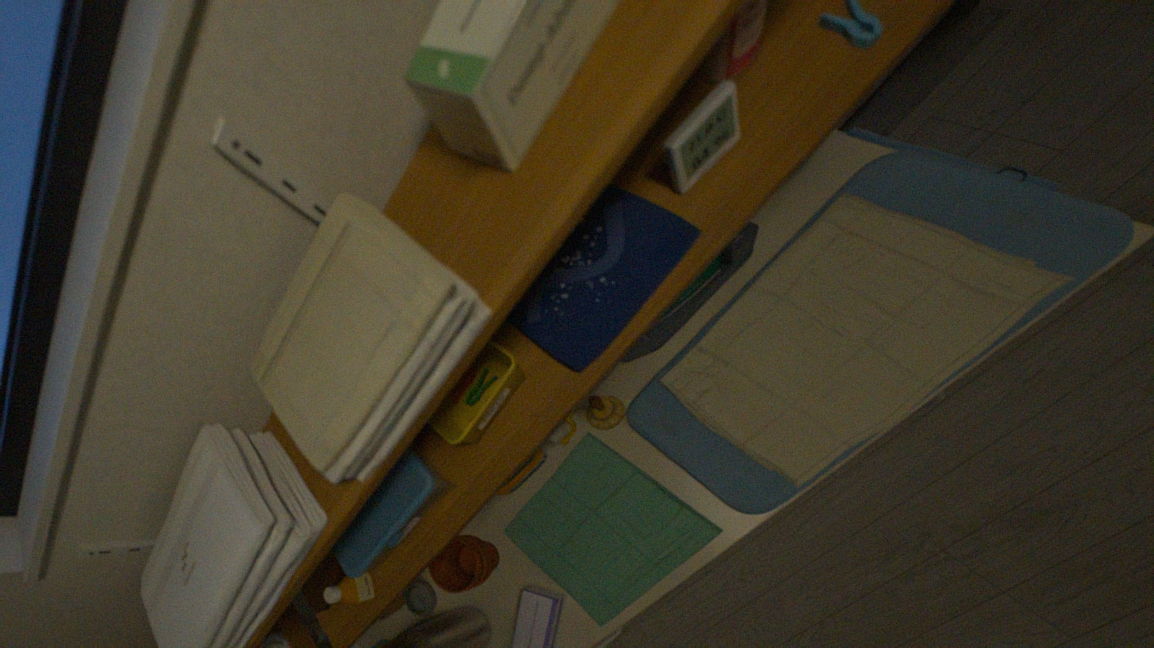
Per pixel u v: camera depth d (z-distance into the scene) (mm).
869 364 637
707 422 777
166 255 361
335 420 371
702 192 457
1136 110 909
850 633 1215
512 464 604
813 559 1271
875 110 1176
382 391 344
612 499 907
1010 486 1028
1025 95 1008
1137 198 910
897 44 361
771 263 715
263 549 440
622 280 494
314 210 394
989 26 1043
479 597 1117
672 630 1514
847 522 1223
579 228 526
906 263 611
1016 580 1020
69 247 385
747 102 430
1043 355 995
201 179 335
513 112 299
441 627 951
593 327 516
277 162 346
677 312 812
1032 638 1003
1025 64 1007
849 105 382
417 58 302
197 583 489
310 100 337
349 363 360
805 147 402
